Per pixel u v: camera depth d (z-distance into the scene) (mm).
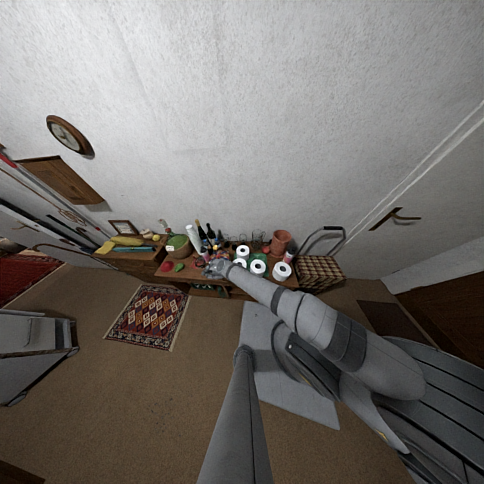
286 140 515
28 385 970
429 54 336
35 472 702
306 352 254
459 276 859
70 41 384
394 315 1111
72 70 430
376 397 124
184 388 892
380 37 325
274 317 482
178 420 793
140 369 986
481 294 770
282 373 371
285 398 336
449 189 570
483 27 301
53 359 978
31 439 785
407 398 107
